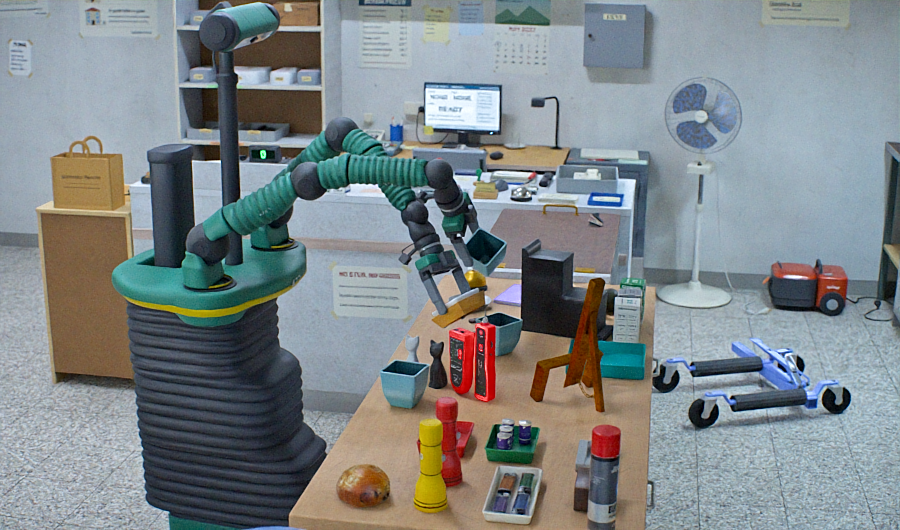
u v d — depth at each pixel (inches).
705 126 239.57
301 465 123.51
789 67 242.66
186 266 113.29
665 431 183.08
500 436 93.83
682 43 245.46
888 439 179.34
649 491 163.25
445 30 253.85
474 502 87.16
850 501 159.49
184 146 122.39
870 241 249.09
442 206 110.69
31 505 156.76
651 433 182.37
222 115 118.19
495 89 249.43
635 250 242.61
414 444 97.03
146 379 124.05
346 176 109.23
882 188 245.64
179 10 251.58
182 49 254.75
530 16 249.71
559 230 163.01
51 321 196.56
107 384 199.99
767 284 255.29
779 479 166.48
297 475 123.70
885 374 206.37
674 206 255.00
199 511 126.86
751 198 251.45
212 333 118.81
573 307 121.42
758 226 252.77
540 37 250.52
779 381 195.35
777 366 203.52
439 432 84.51
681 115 249.52
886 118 241.65
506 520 83.86
